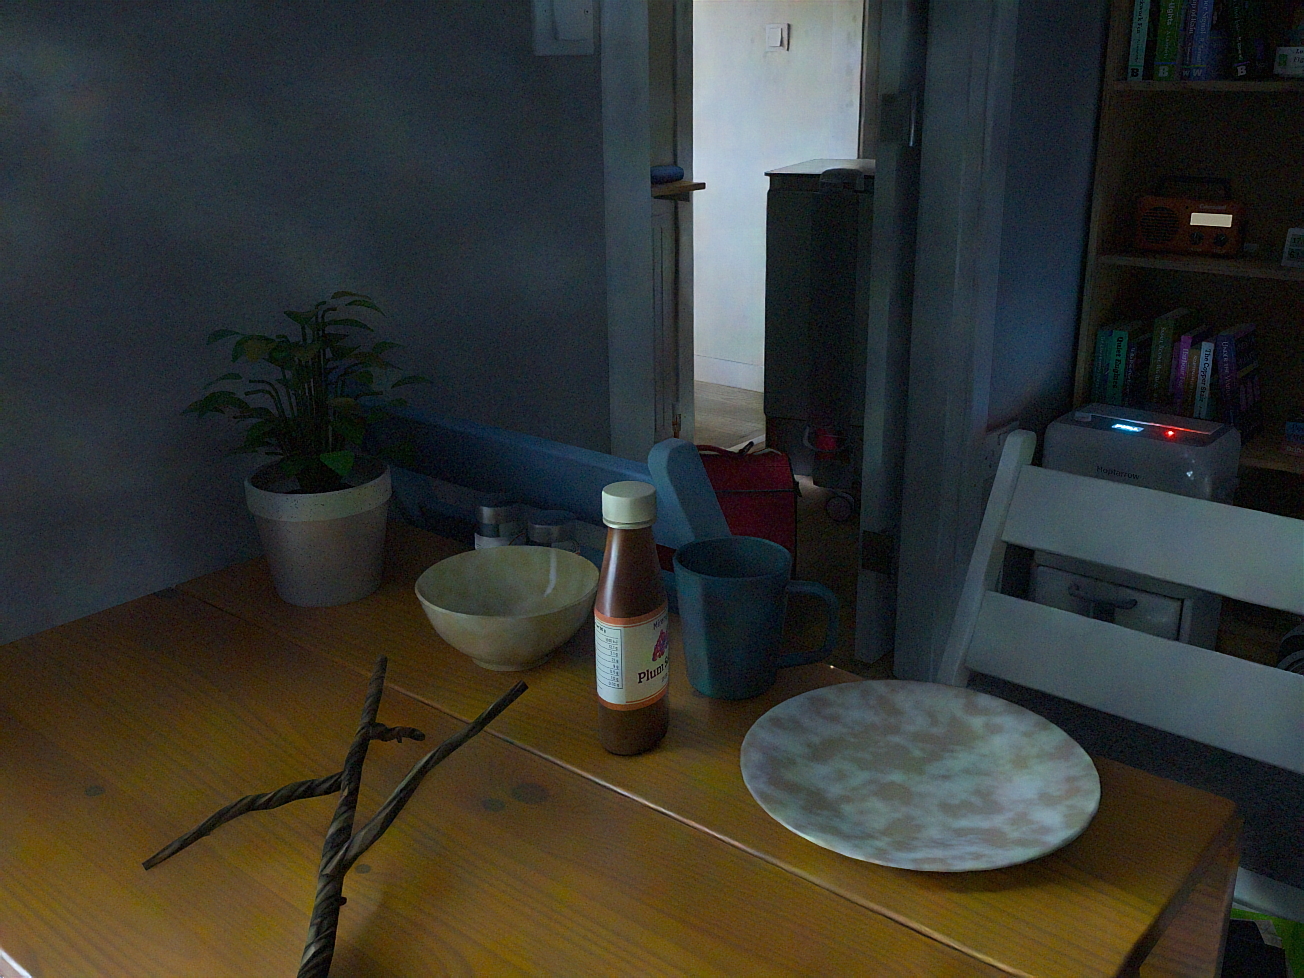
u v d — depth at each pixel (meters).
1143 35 2.345
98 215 0.982
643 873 0.689
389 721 0.850
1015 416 2.410
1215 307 2.607
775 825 0.730
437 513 1.205
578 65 1.345
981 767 0.772
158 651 0.956
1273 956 1.024
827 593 0.848
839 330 3.091
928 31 2.097
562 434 1.442
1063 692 1.180
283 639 0.973
